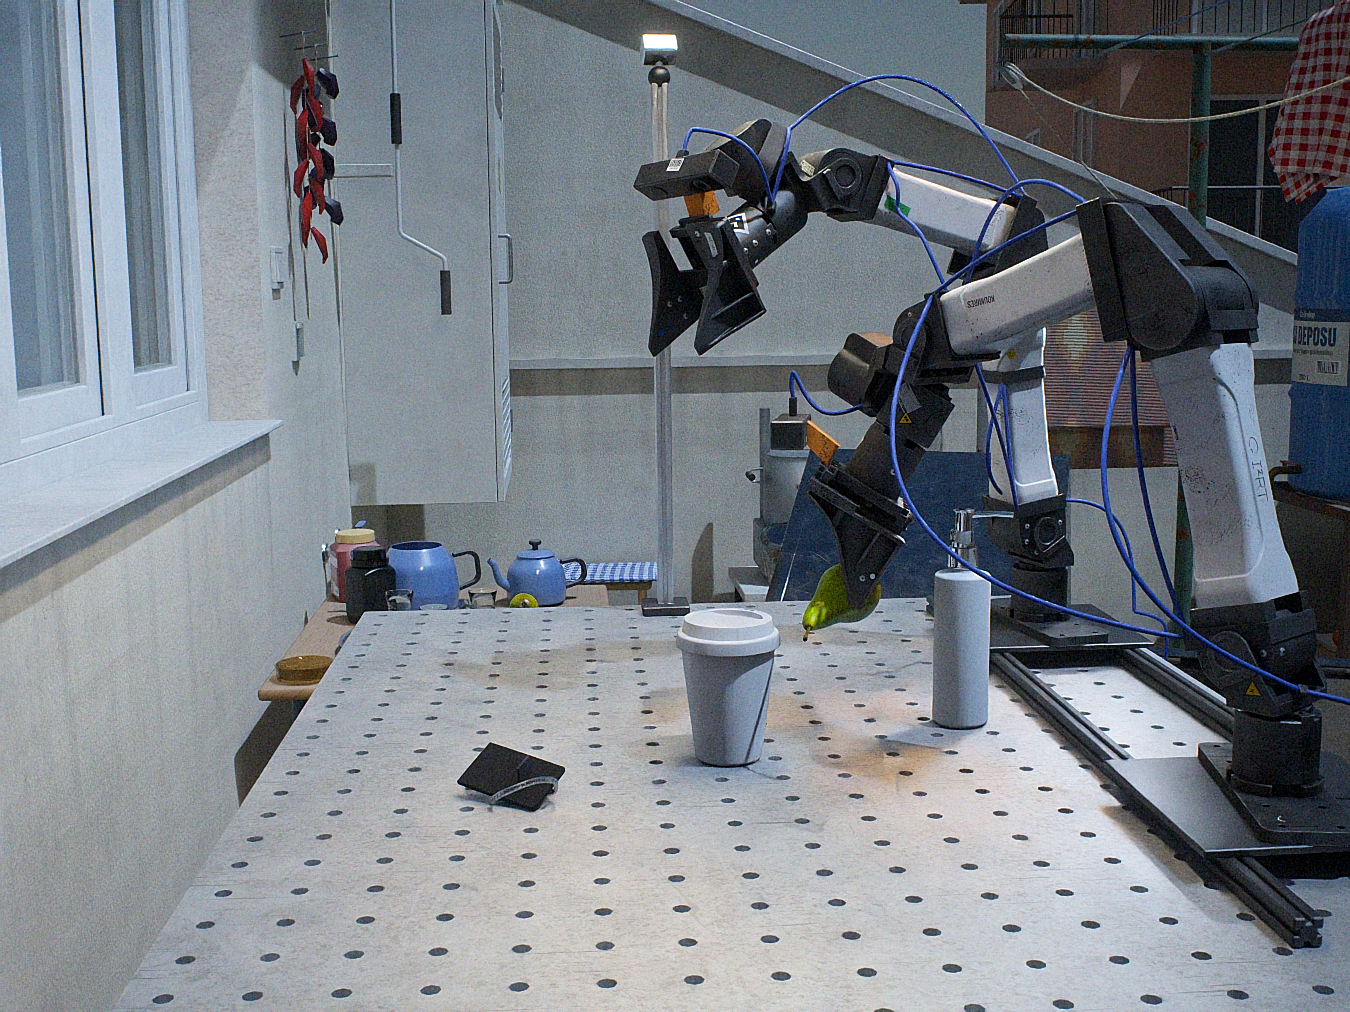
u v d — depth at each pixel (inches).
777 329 182.29
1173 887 39.19
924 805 45.72
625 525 184.27
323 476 133.42
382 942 36.49
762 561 173.95
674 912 38.11
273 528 109.65
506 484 158.20
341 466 144.56
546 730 53.97
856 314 182.79
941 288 49.10
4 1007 54.89
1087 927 37.28
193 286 104.10
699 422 183.12
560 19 174.92
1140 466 43.63
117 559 70.78
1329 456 150.70
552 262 178.98
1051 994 33.38
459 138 145.82
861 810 45.37
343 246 146.45
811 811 45.34
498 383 149.68
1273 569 42.22
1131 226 43.00
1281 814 40.52
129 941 70.98
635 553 184.88
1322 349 150.43
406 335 148.20
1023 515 62.41
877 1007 32.92
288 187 118.62
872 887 39.54
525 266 178.79
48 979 59.69
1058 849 41.99
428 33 144.13
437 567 113.72
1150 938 36.15
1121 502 188.87
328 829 44.22
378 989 34.02
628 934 36.84
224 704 92.44
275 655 109.27
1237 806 42.05
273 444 110.35
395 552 114.11
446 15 144.02
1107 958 35.12
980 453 112.70
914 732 53.20
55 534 58.73
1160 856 41.33
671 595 73.08
